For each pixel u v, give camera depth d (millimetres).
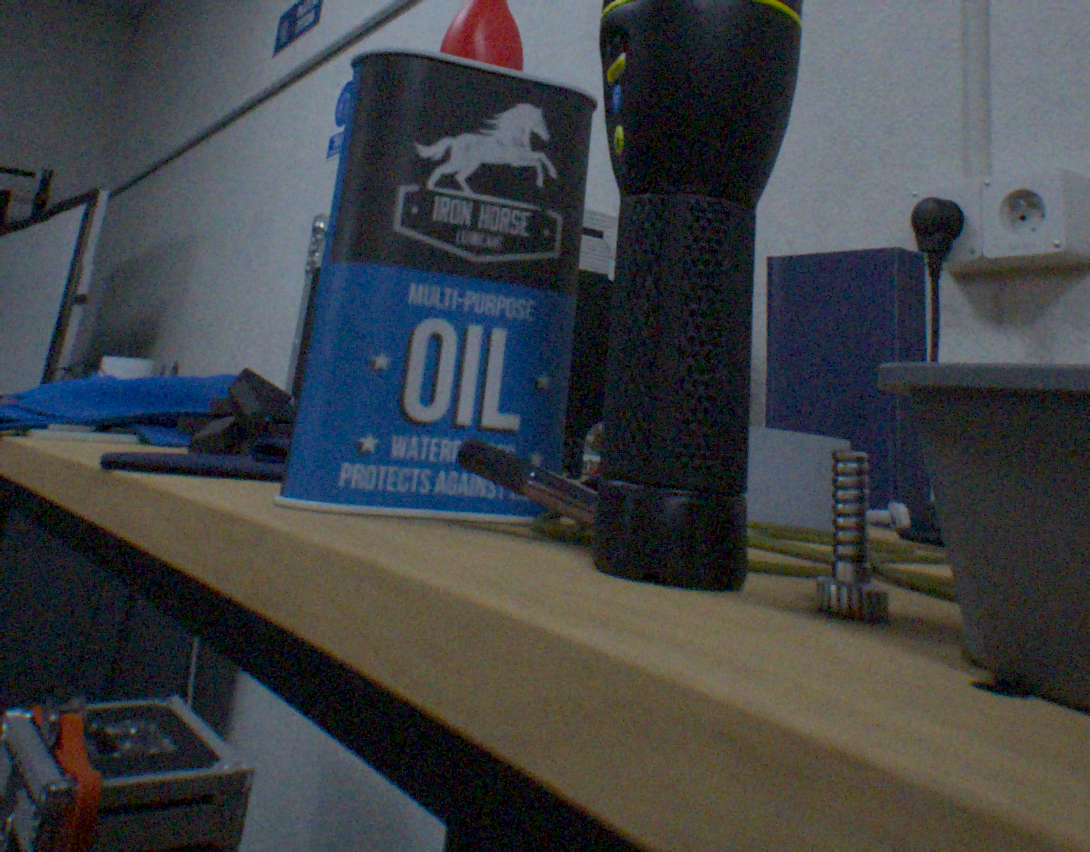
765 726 145
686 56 279
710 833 149
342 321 372
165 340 3459
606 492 267
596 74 1594
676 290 271
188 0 4566
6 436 798
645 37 285
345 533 295
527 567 258
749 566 308
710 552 255
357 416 361
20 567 2024
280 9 3264
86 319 4721
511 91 410
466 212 391
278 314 2587
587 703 176
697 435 261
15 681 1994
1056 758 140
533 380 387
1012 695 177
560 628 187
